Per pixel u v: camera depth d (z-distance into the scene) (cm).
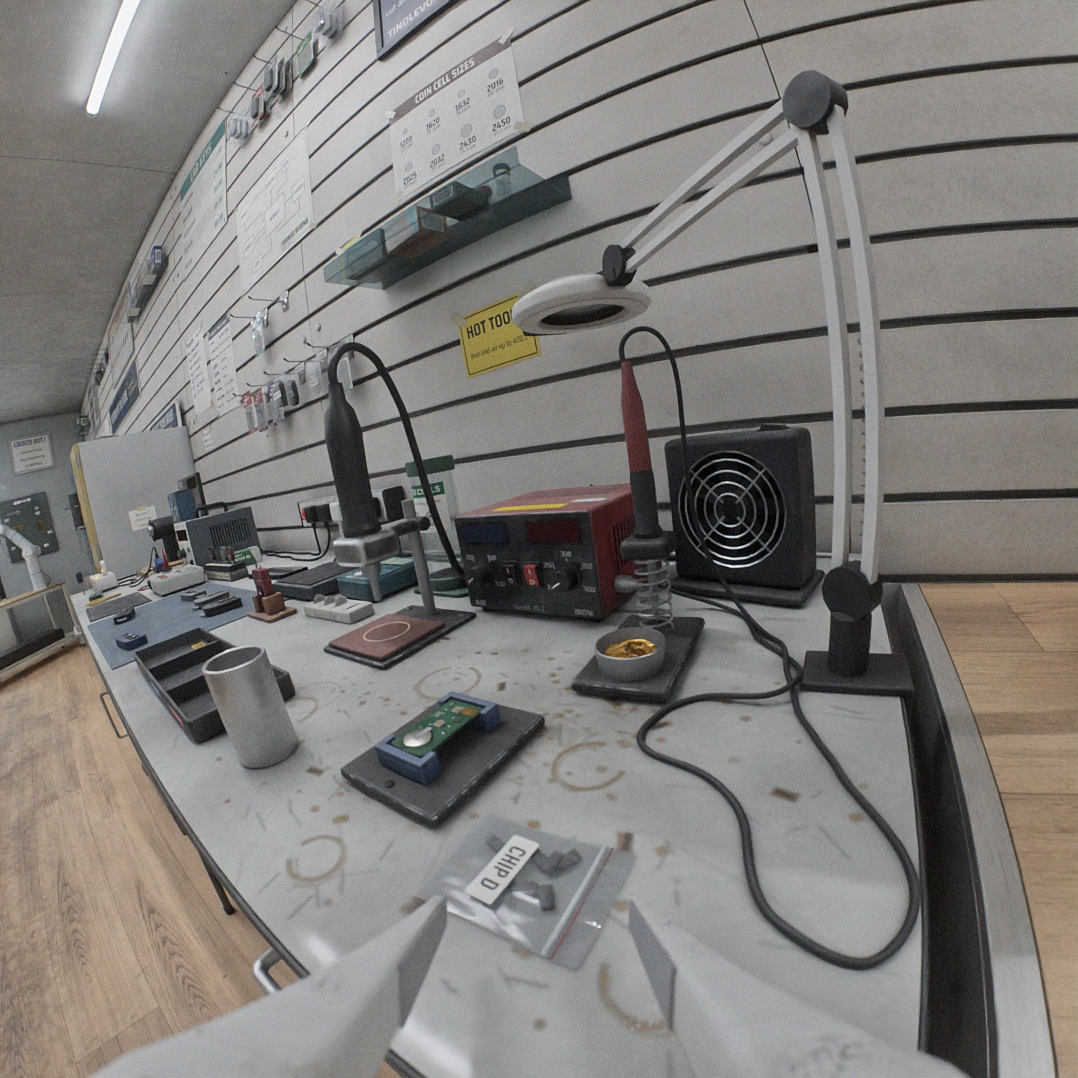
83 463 124.0
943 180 32.8
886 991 8.9
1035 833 14.1
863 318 20.7
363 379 91.3
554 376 67.2
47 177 94.1
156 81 81.5
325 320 92.5
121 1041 48.2
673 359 34.2
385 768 24.9
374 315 83.8
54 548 356.4
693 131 45.8
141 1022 54.0
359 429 42.9
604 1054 9.6
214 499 153.8
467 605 55.5
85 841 107.7
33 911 74.0
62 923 73.5
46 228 118.3
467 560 51.1
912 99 31.0
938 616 37.9
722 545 44.4
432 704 33.7
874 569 24.1
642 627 34.6
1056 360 31.5
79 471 122.9
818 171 19.8
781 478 38.2
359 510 43.3
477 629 47.5
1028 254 30.1
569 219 58.4
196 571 94.2
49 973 57.6
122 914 82.3
